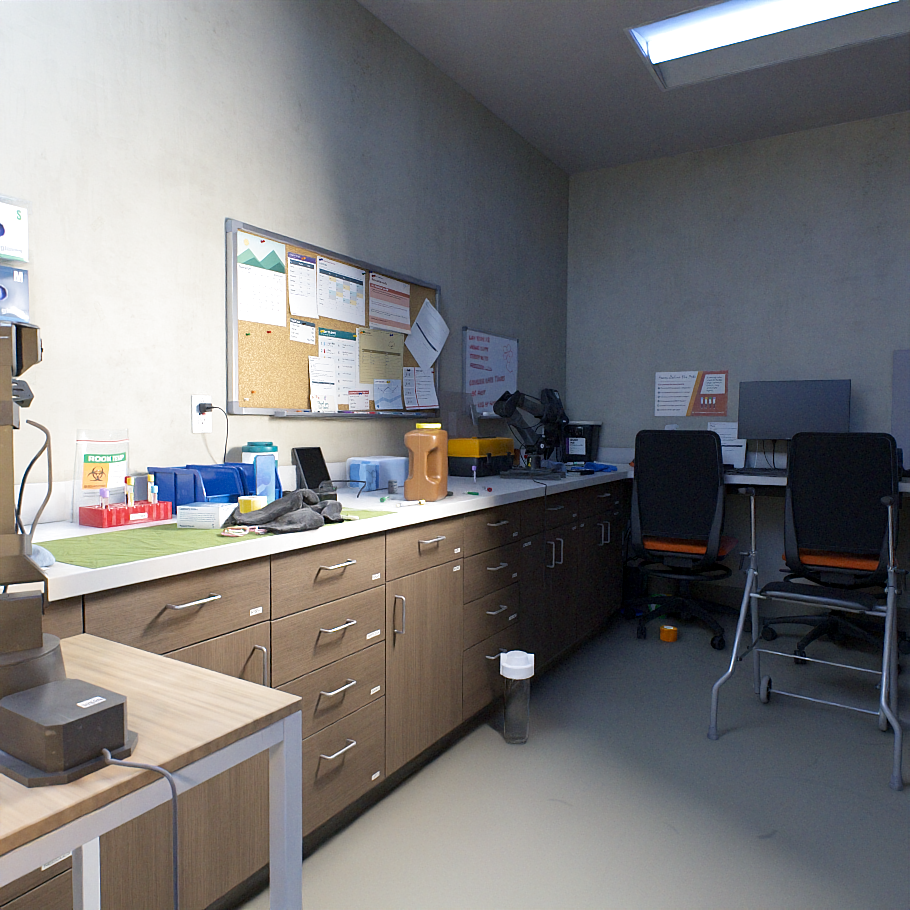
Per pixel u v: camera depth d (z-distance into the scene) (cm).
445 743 240.7
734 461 398.3
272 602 158.3
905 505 365.9
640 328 434.5
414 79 302.4
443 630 222.8
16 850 57.2
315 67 249.8
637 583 422.6
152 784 67.8
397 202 294.7
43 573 78.0
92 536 151.9
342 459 269.5
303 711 168.2
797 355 389.6
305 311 246.7
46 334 171.8
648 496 360.1
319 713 173.2
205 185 210.8
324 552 172.8
